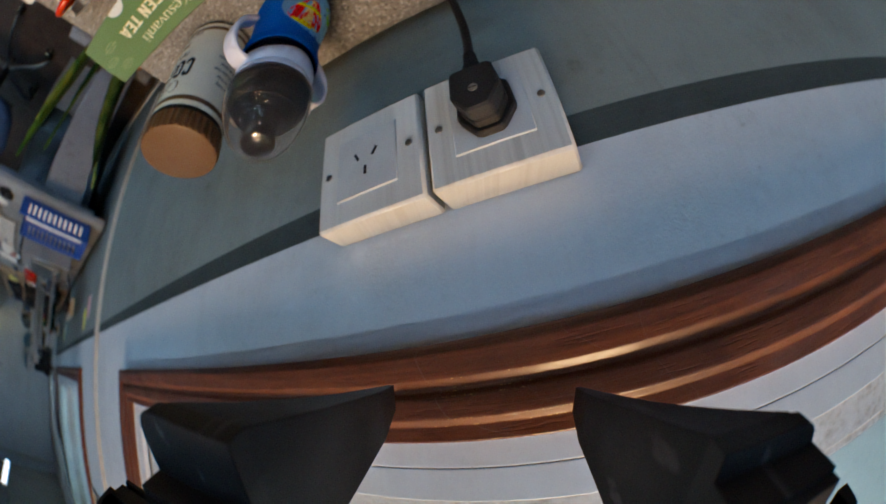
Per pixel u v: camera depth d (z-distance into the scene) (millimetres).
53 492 1565
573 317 172
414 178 227
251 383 260
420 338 226
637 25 216
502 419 176
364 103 320
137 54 199
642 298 159
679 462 51
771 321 121
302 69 222
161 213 528
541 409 166
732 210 158
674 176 181
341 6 289
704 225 165
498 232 223
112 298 619
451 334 218
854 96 109
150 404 368
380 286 251
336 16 299
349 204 247
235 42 197
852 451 80
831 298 102
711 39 184
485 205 232
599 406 91
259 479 54
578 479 160
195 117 229
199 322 357
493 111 194
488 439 177
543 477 169
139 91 1166
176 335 382
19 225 665
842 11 106
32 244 727
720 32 180
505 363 180
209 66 246
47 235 790
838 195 118
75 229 806
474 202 232
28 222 663
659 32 206
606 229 193
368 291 255
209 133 242
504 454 183
